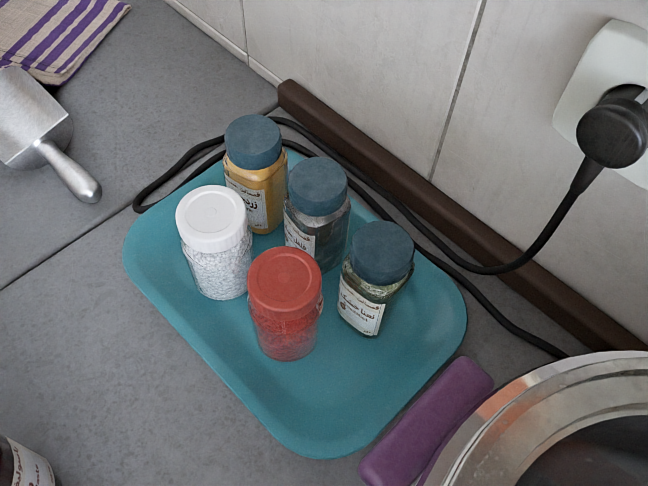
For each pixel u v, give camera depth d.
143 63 0.622
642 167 0.337
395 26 0.431
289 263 0.382
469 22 0.380
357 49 0.480
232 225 0.395
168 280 0.471
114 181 0.535
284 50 0.561
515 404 0.263
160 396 0.430
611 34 0.303
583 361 0.289
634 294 0.417
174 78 0.611
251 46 0.602
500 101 0.401
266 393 0.420
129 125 0.573
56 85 0.588
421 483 0.259
